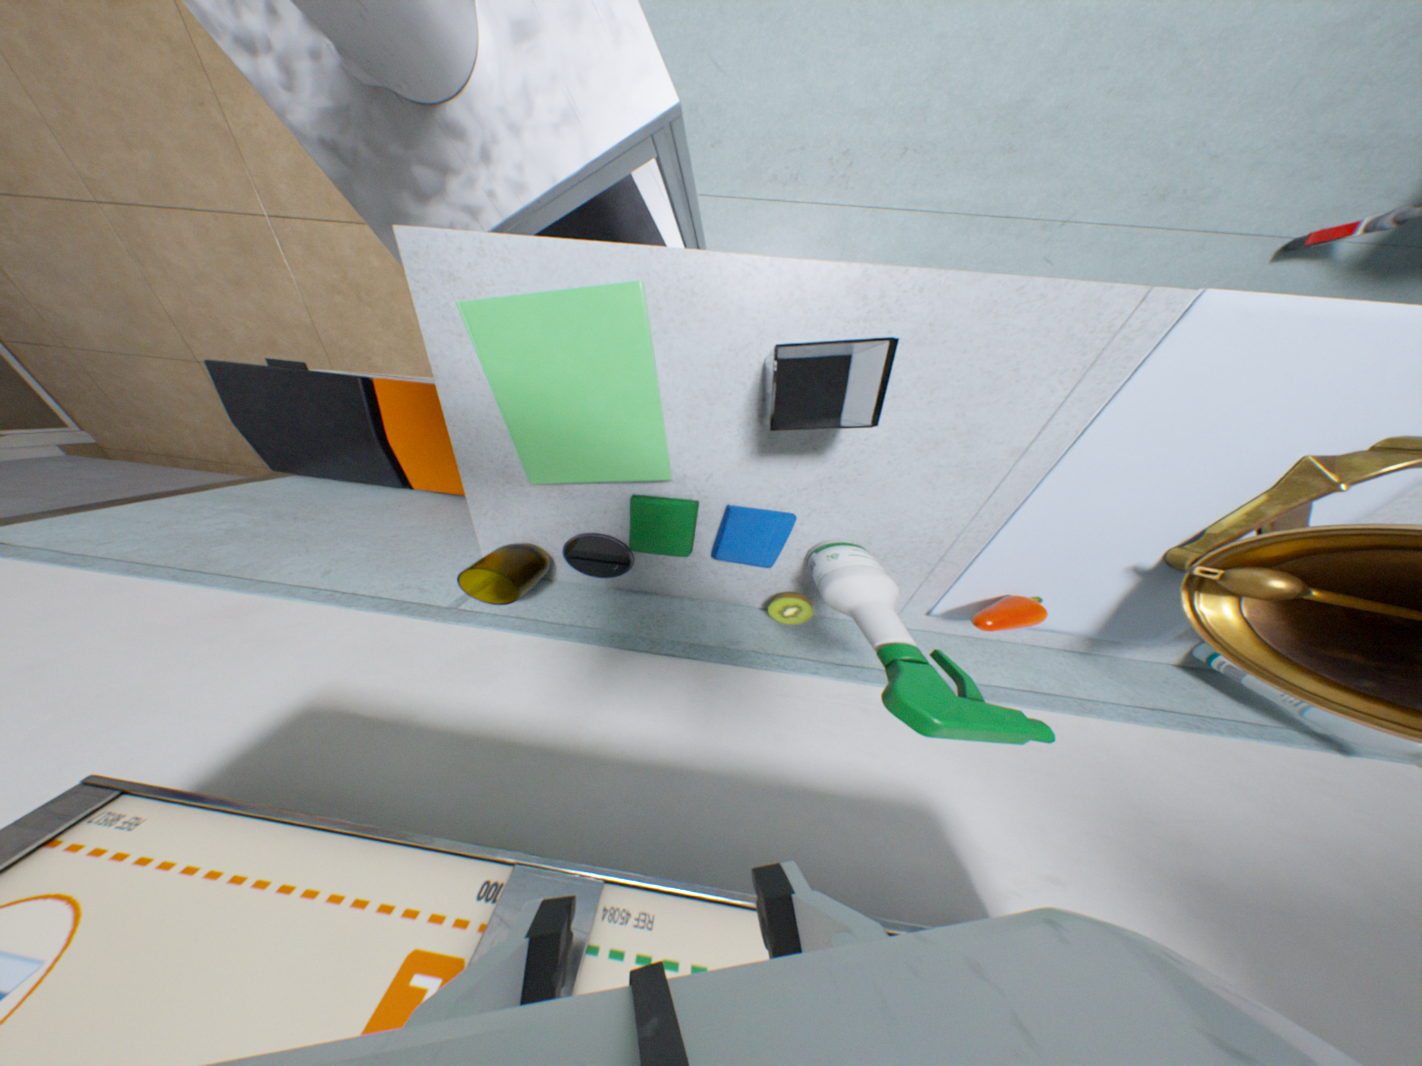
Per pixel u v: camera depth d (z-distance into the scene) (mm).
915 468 319
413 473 681
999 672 381
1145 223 789
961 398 281
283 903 134
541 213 409
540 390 308
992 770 272
